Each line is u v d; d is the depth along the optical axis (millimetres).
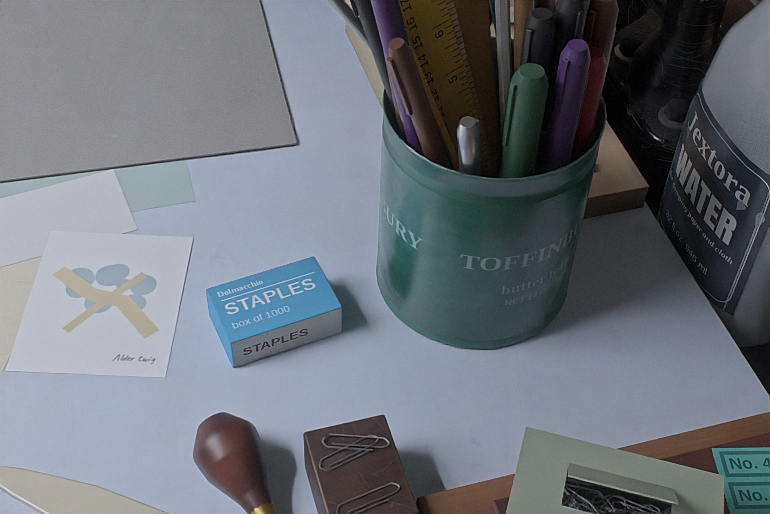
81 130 698
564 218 537
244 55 755
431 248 545
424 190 521
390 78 509
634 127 714
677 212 643
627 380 581
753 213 576
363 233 648
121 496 521
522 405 569
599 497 443
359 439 516
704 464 472
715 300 629
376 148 698
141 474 535
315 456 509
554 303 593
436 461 544
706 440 534
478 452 549
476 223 522
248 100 723
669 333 604
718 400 574
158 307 605
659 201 727
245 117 711
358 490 498
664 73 701
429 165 507
